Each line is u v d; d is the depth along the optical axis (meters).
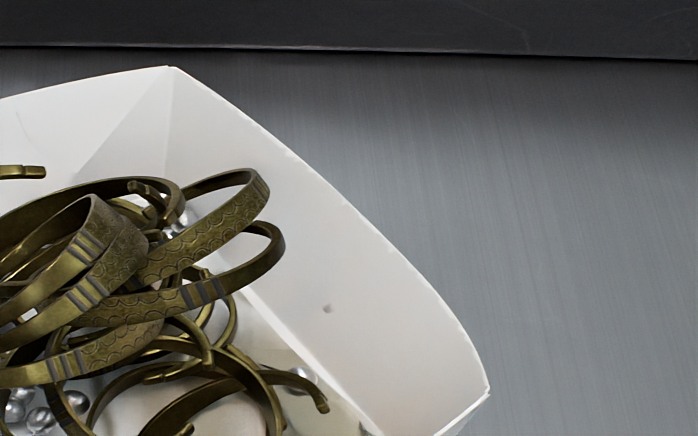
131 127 0.500
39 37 0.567
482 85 0.568
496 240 0.514
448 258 0.508
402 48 0.574
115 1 0.554
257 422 0.459
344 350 0.465
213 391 0.453
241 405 0.462
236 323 0.470
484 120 0.555
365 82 0.567
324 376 0.471
